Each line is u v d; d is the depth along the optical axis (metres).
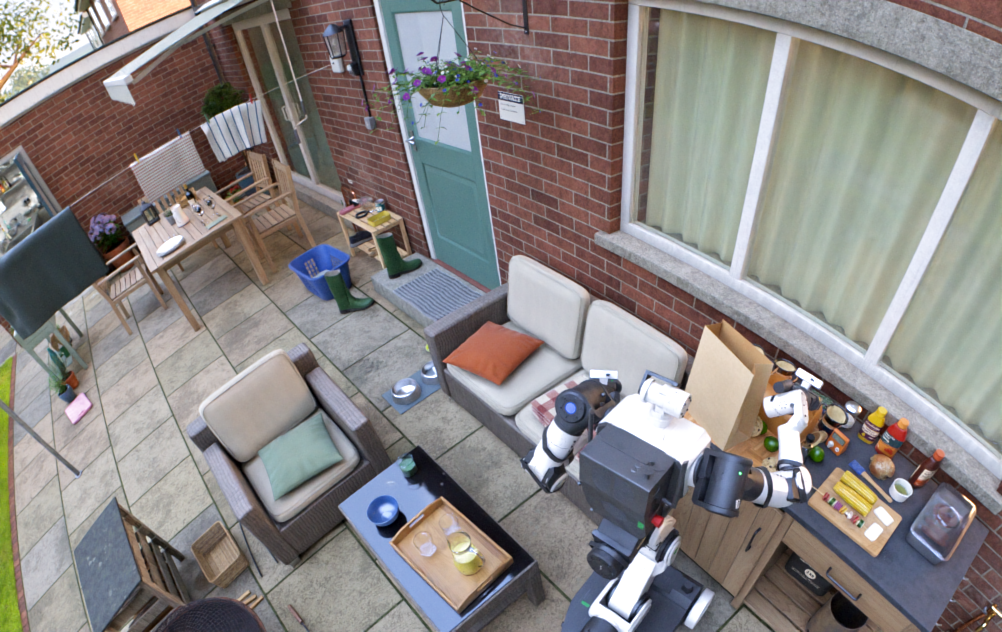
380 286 3.451
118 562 1.909
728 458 1.190
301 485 2.340
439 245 3.360
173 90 3.327
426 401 3.070
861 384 1.741
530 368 2.636
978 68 0.711
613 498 1.276
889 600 1.571
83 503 2.821
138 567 2.004
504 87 1.804
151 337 3.602
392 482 2.303
